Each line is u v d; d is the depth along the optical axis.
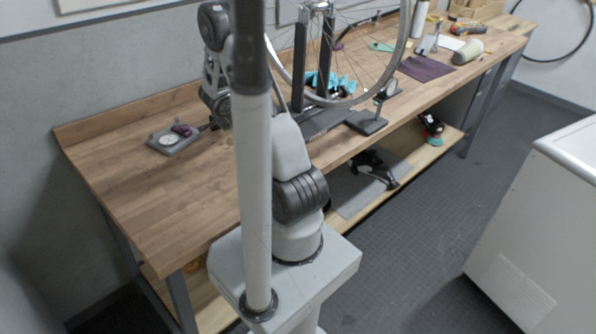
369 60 1.790
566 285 1.420
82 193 1.336
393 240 2.110
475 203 2.369
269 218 0.617
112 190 1.058
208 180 1.110
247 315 0.790
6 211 1.180
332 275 0.882
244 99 0.450
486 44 2.021
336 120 1.348
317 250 0.932
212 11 0.720
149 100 1.309
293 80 1.245
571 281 1.398
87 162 1.140
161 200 1.040
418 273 1.955
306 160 0.806
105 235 1.504
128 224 0.971
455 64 1.809
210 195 1.064
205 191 1.075
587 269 1.331
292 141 0.782
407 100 1.526
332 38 1.216
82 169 1.116
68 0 1.002
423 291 1.877
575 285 1.388
